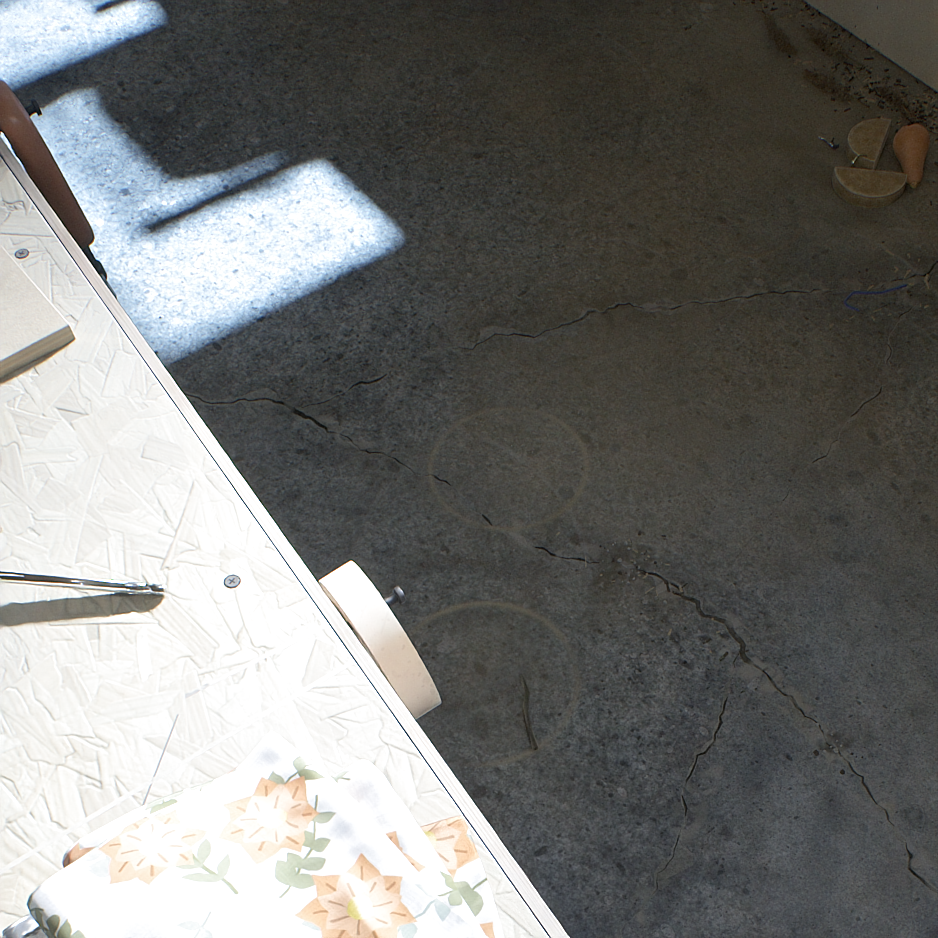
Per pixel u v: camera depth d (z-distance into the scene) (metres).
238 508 0.698
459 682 1.783
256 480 1.946
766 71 2.360
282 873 0.576
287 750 0.615
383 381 2.031
